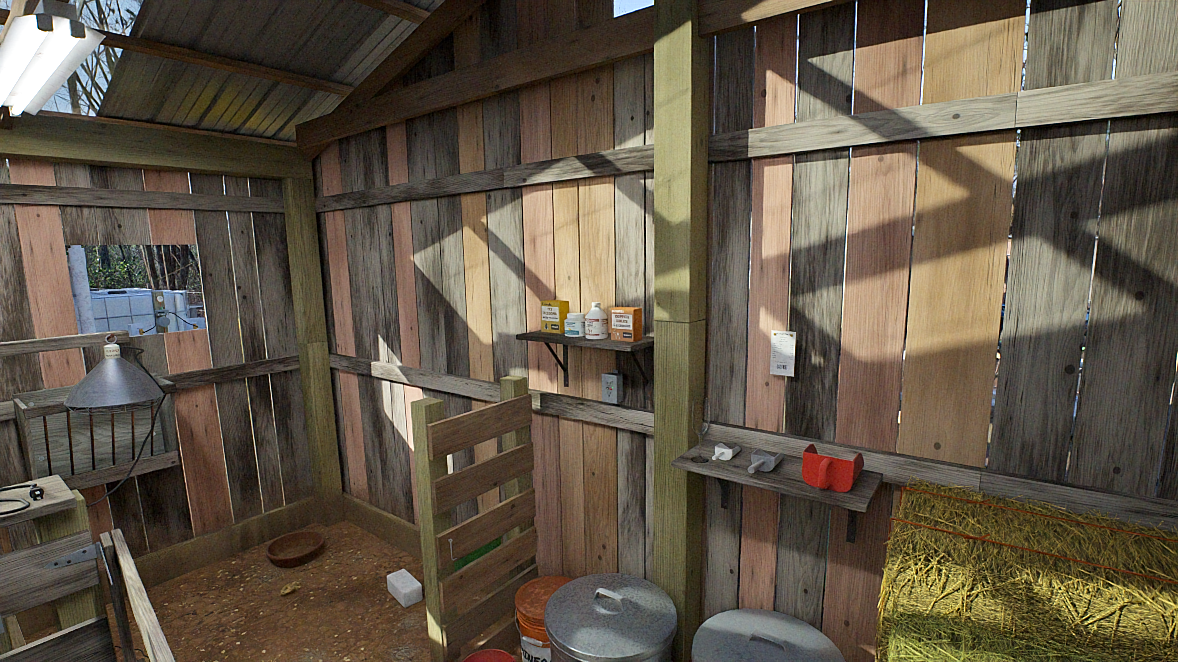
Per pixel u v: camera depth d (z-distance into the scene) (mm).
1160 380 1303
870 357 1704
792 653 1653
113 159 2674
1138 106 1232
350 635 2668
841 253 1713
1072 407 1417
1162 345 1293
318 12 2569
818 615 1919
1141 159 1270
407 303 3123
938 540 1247
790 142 1721
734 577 2101
